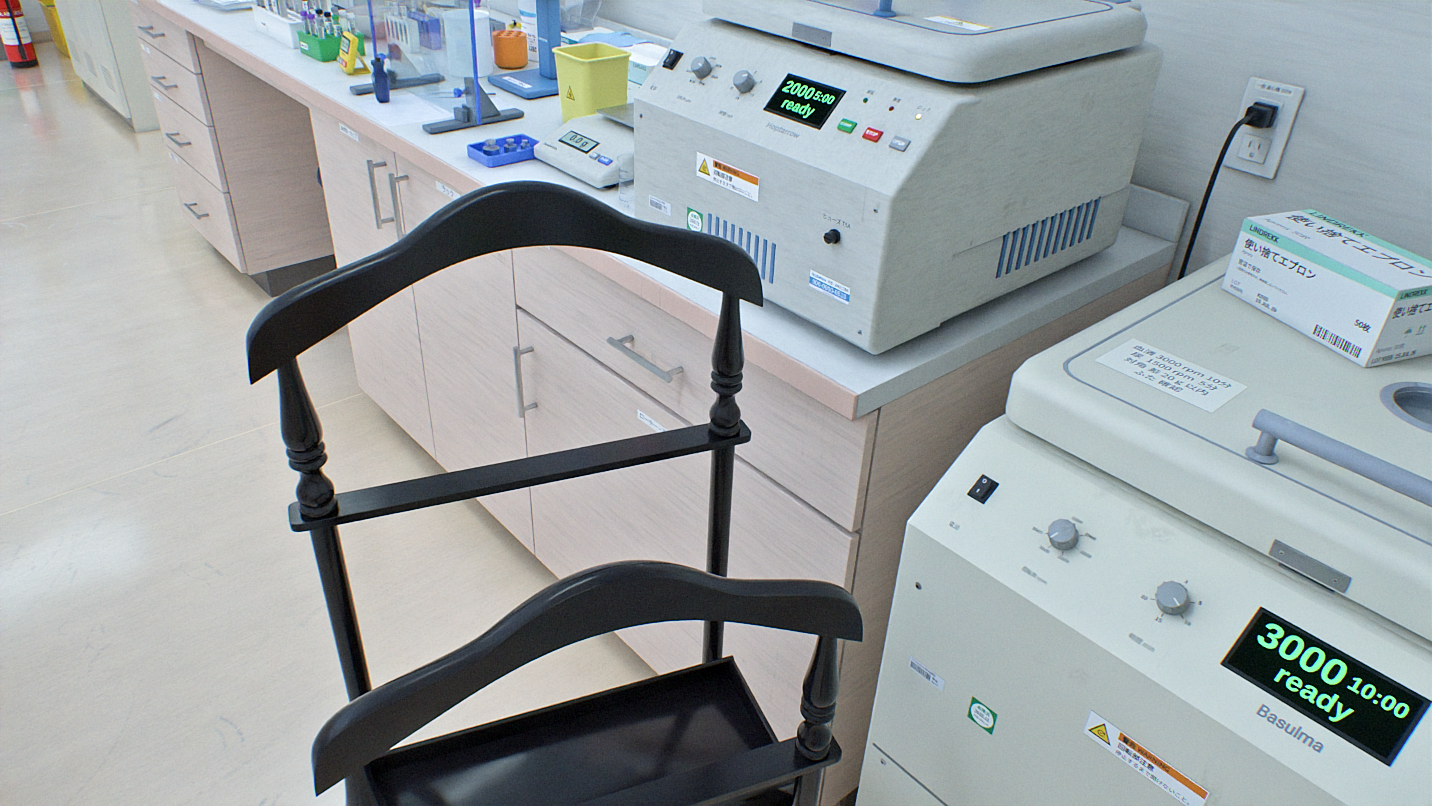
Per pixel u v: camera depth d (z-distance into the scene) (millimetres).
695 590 778
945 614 975
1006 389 1274
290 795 1578
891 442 1137
